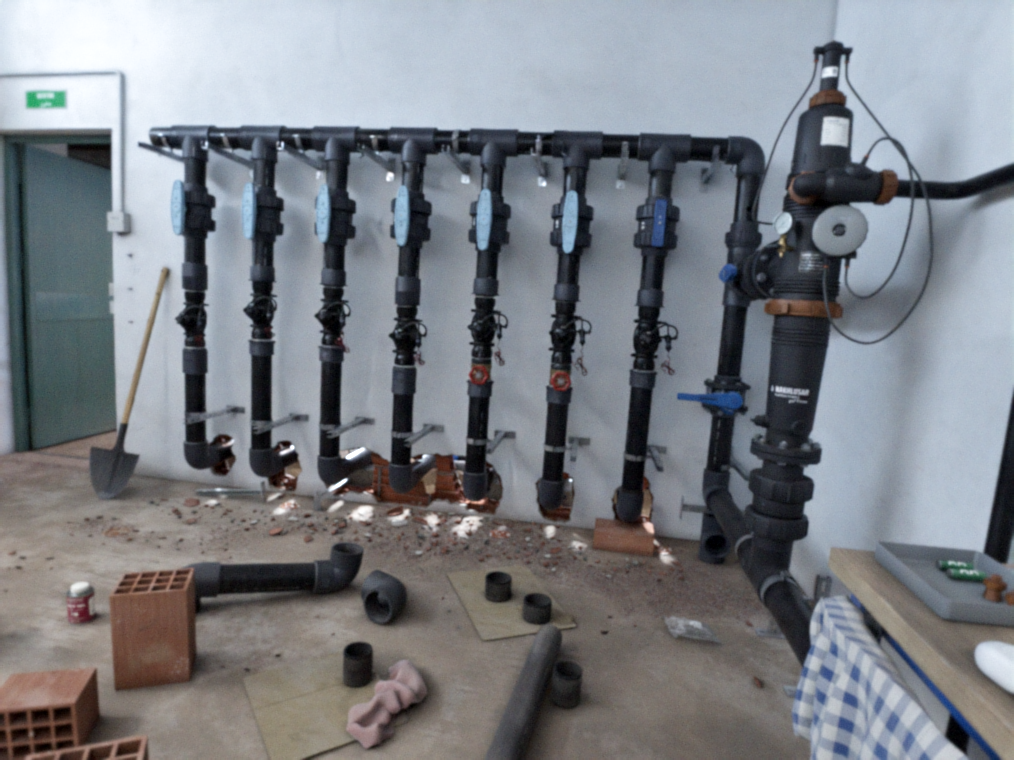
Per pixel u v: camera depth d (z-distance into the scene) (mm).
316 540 2804
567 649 2028
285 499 3342
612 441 3135
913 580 781
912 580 784
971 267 1583
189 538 2716
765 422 1875
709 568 2780
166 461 3544
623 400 3100
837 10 2714
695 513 3120
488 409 2993
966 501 1524
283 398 3378
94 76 3301
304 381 3346
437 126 3059
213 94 3212
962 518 1534
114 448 3183
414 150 2834
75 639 1862
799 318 1776
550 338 3114
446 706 1691
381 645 1976
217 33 3165
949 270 1687
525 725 1525
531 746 1553
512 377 3170
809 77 2776
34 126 3396
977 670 603
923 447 1752
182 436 3506
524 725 1522
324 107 3132
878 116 2220
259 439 3157
